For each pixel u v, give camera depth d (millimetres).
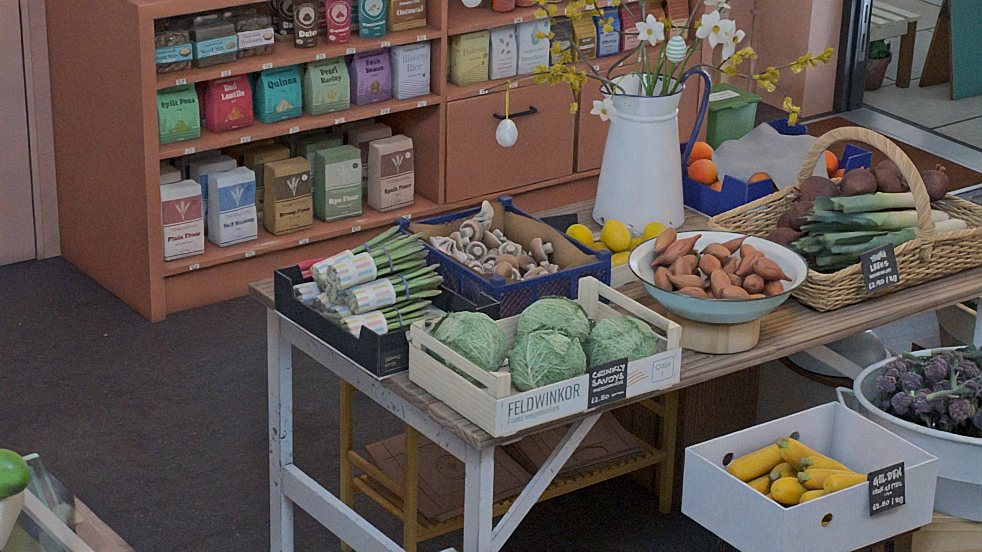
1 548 2684
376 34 6586
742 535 4368
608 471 5291
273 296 4773
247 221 6568
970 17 8401
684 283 4506
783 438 4476
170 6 6084
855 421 4629
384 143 6781
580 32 7065
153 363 6167
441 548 5277
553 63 7045
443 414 4280
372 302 4540
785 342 4622
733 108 7509
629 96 5038
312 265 4649
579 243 4817
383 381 4446
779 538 4273
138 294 6444
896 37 9159
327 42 6519
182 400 5962
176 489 5511
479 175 6946
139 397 5972
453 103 6785
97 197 6529
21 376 6073
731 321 4488
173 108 6279
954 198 5140
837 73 8234
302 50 6454
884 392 4730
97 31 6274
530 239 4957
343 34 6517
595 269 4721
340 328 4486
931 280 4943
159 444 5727
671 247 4621
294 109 6529
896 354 5272
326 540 5299
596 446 5312
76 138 6557
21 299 6542
